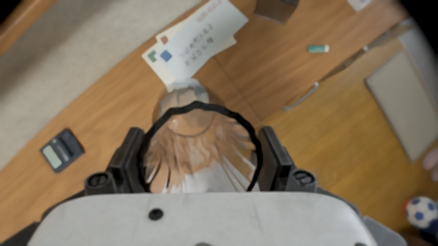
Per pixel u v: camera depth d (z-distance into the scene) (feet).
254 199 0.214
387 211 4.663
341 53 1.570
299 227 0.189
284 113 4.366
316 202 0.213
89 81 1.500
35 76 1.080
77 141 1.569
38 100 1.271
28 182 1.601
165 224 0.189
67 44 1.053
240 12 1.507
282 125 4.390
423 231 4.386
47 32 0.893
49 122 1.561
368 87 4.338
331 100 4.365
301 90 1.592
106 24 1.122
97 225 0.188
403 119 4.421
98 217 0.195
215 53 1.538
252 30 1.536
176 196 0.216
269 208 0.205
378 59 4.297
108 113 1.568
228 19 1.510
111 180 0.304
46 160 1.514
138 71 1.544
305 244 0.176
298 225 0.191
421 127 4.453
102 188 0.291
